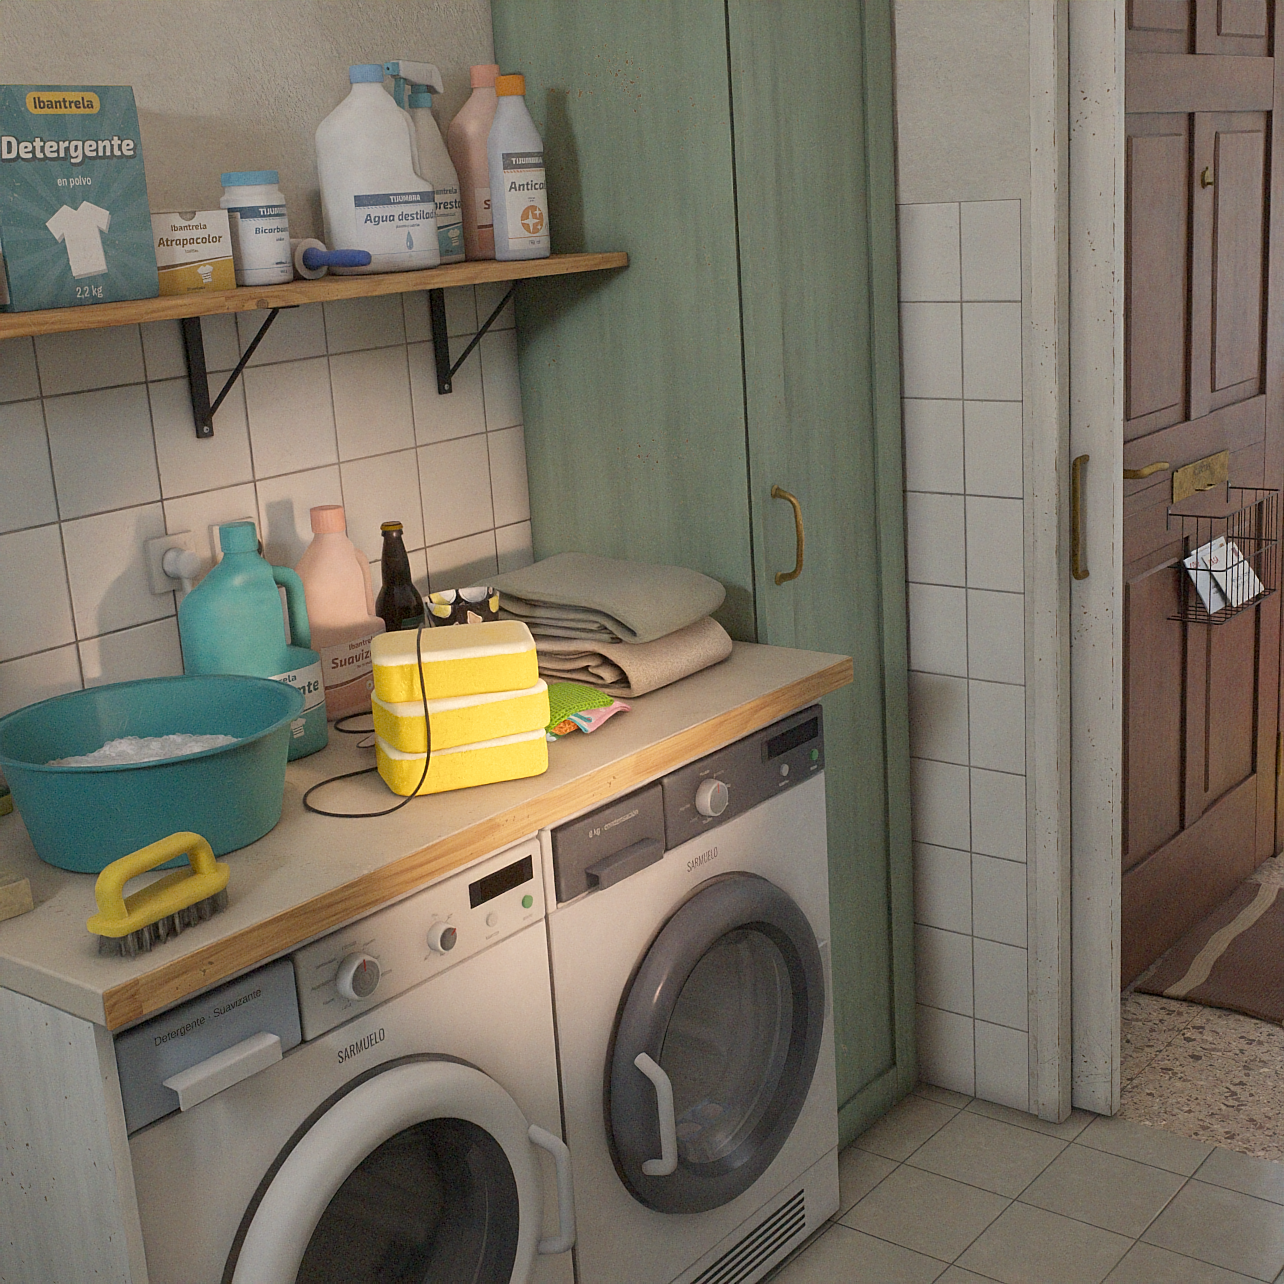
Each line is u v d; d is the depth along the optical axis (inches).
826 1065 104.57
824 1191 106.11
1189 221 129.28
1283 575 152.04
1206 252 131.56
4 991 65.67
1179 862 140.28
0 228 74.25
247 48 90.88
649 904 89.16
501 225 96.91
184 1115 67.33
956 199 106.67
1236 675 146.46
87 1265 66.62
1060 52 101.03
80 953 64.79
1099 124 101.99
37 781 70.99
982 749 114.23
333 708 91.30
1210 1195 108.08
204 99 89.15
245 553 83.15
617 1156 89.83
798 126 99.81
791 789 98.41
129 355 87.10
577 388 106.51
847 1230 106.72
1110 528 107.31
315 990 71.73
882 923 116.95
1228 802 147.63
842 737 110.49
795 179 100.13
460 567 106.89
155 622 89.96
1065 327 105.22
